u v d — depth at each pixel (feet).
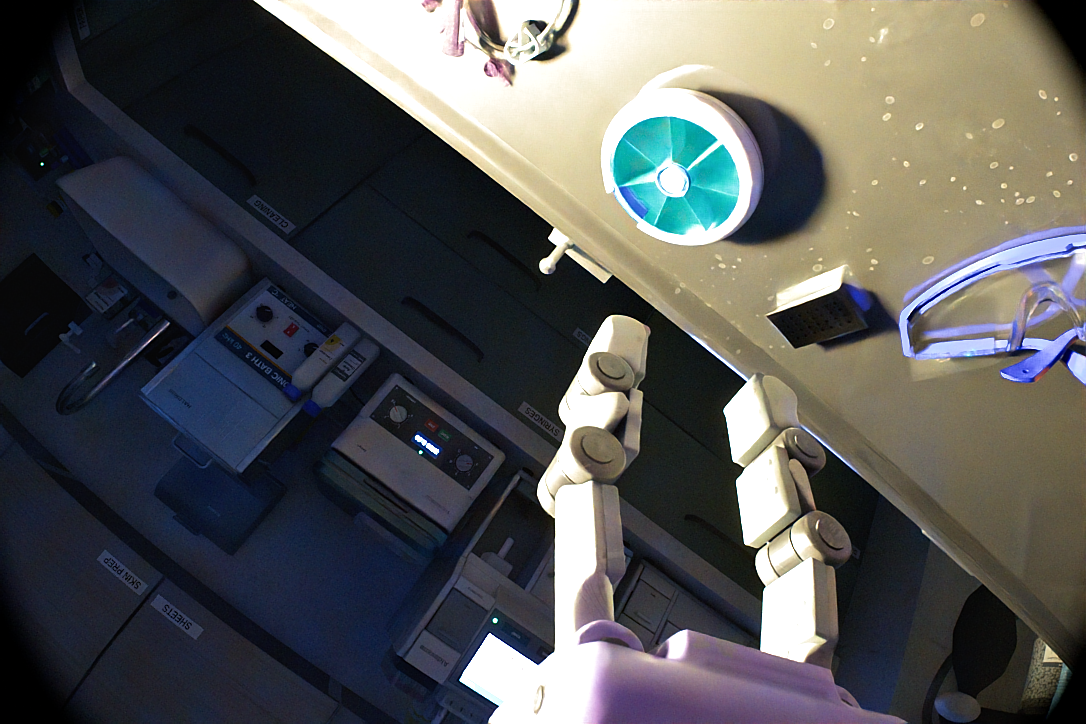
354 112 3.791
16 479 2.847
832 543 0.352
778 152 0.841
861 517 4.184
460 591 2.946
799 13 0.672
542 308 3.778
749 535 0.403
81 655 2.675
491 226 3.867
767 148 0.846
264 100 3.558
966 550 1.276
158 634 2.896
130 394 4.269
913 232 0.812
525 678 2.890
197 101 3.369
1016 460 1.014
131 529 3.825
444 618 2.857
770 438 0.443
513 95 1.031
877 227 0.841
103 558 2.918
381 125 3.835
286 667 3.101
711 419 3.972
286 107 3.602
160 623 2.922
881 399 1.109
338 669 4.148
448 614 2.872
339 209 3.479
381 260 3.461
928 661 3.225
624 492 3.505
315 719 3.049
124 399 4.237
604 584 0.289
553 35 0.889
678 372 4.015
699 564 3.444
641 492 3.550
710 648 0.239
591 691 0.197
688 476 3.725
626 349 0.432
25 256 4.251
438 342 3.404
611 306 4.006
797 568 0.349
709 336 1.208
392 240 3.540
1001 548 1.233
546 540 3.483
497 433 3.305
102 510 3.632
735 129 0.784
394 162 3.762
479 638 2.883
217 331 3.097
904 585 3.541
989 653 2.446
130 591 2.918
